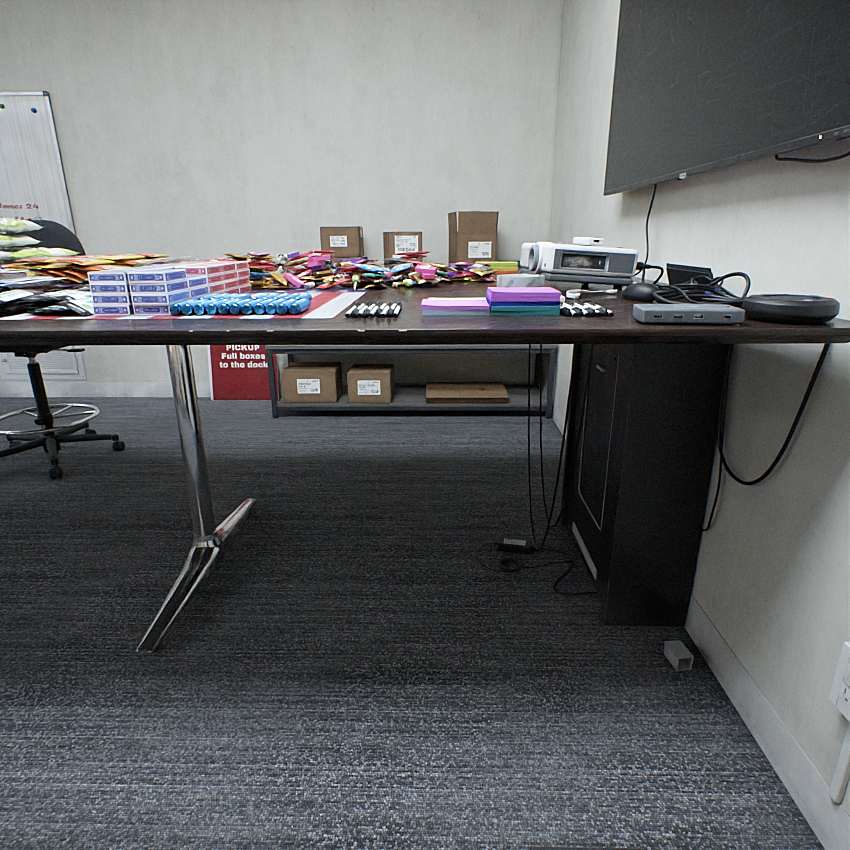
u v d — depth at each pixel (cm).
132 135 340.2
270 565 189.0
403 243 308.8
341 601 170.0
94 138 341.1
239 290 136.5
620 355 149.7
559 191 324.8
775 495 117.1
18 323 93.4
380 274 149.8
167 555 195.4
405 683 138.6
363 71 326.9
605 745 121.4
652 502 146.2
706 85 130.9
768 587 119.5
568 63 302.5
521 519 218.5
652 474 143.7
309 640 153.6
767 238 119.9
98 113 336.8
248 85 330.4
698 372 135.2
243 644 152.3
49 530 212.7
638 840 102.3
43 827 105.3
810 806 105.3
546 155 338.7
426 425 328.2
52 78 331.5
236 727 126.5
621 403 148.9
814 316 84.9
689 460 142.3
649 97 166.1
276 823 105.7
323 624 160.0
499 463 272.5
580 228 277.0
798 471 109.6
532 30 318.7
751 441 126.0
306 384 338.0
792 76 99.1
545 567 186.7
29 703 133.4
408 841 102.4
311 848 101.3
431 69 325.8
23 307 114.9
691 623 154.7
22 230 210.3
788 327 83.9
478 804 108.9
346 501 234.4
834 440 99.7
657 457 142.2
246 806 108.9
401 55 323.9
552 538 204.6
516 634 155.4
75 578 182.5
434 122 334.4
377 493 241.5
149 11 319.8
